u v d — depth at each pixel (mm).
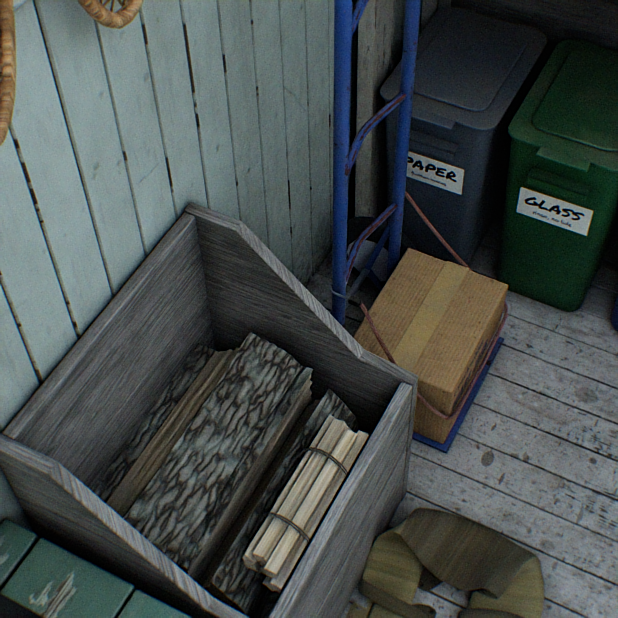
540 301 2313
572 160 1934
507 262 2269
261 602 1590
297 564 1619
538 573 1859
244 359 1718
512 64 2105
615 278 2360
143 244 1591
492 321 2084
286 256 2173
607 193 1981
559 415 2130
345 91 1528
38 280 1361
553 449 2079
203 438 1633
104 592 1421
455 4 2390
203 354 1829
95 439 1615
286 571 1509
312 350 1775
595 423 2116
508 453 2075
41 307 1391
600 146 1947
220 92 1638
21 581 1433
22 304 1347
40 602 1413
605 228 2069
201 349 1837
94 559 1534
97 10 1172
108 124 1379
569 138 1965
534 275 2257
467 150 2065
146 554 1417
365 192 2313
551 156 1941
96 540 1463
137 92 1417
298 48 1849
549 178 2001
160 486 1576
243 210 1884
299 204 2133
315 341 1750
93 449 1622
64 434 1519
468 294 2083
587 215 2047
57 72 1238
